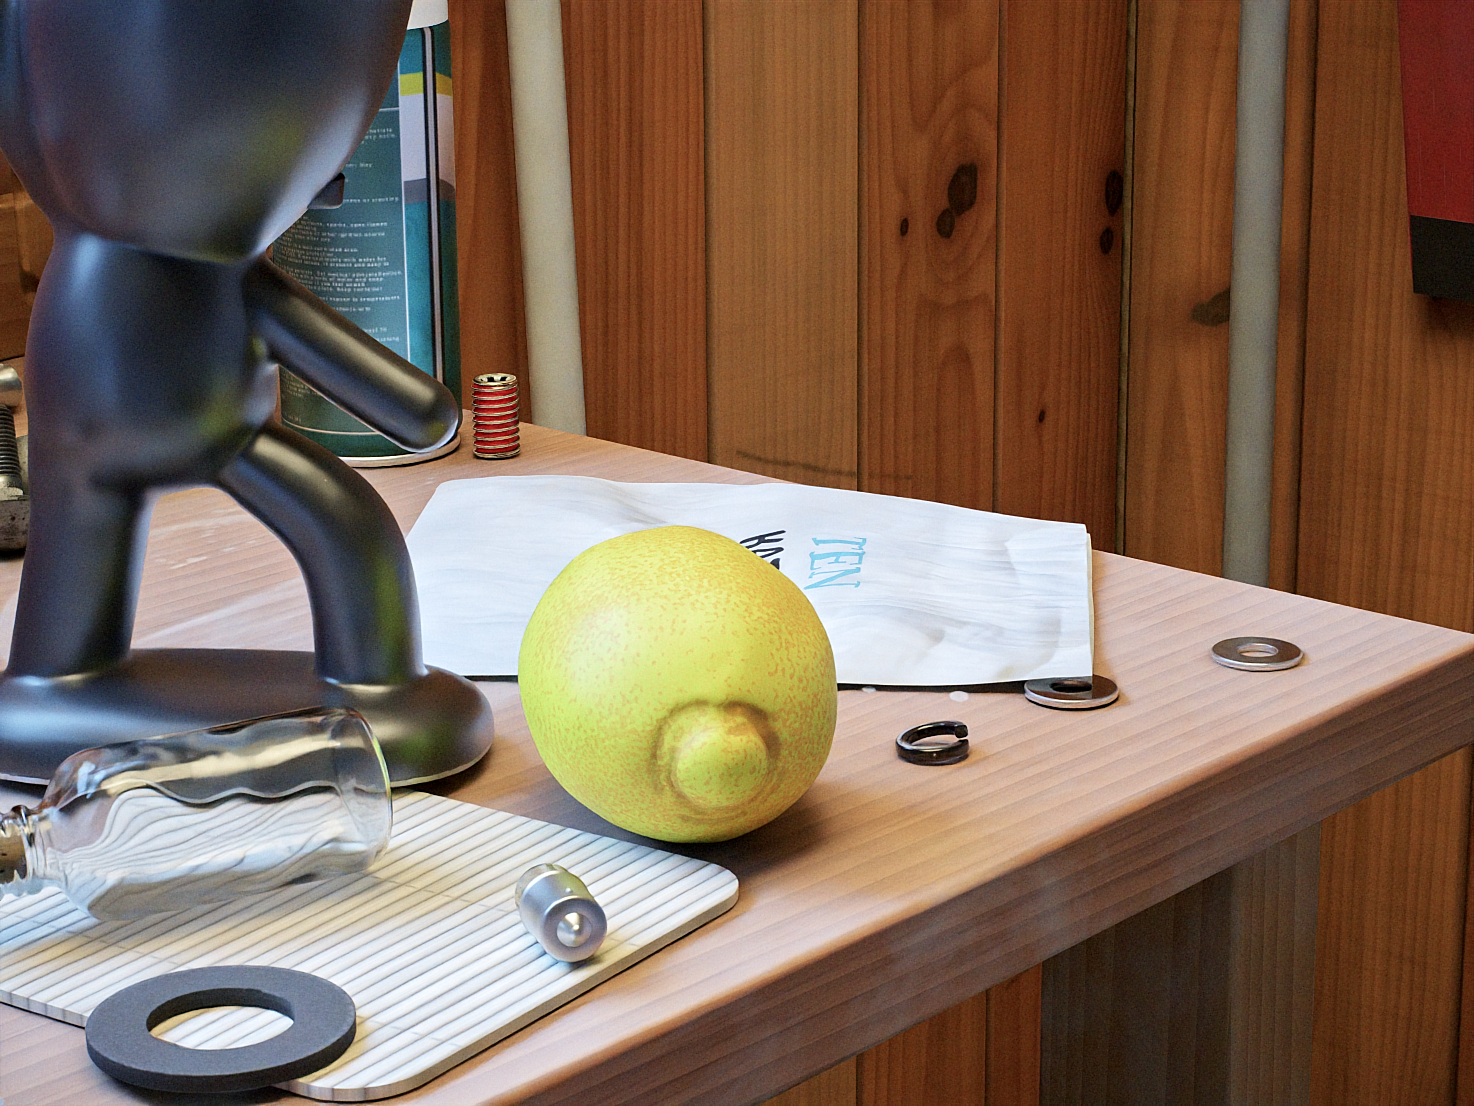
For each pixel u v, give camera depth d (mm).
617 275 1615
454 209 1184
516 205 1556
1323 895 1928
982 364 1840
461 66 1515
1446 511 1822
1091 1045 1048
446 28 1164
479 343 1555
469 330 1549
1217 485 1915
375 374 873
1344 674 968
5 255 1328
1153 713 938
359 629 883
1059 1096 1061
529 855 833
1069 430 1911
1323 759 941
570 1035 744
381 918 797
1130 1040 1038
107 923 795
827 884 824
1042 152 1846
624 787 819
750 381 1701
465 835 846
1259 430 1695
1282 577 1899
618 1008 757
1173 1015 1025
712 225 1660
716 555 835
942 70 1769
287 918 797
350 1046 731
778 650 820
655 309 1639
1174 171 1888
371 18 843
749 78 1659
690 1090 761
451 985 760
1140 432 1941
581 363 1527
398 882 818
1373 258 1817
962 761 904
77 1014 748
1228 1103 1019
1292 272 1852
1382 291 1818
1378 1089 1933
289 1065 713
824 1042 795
